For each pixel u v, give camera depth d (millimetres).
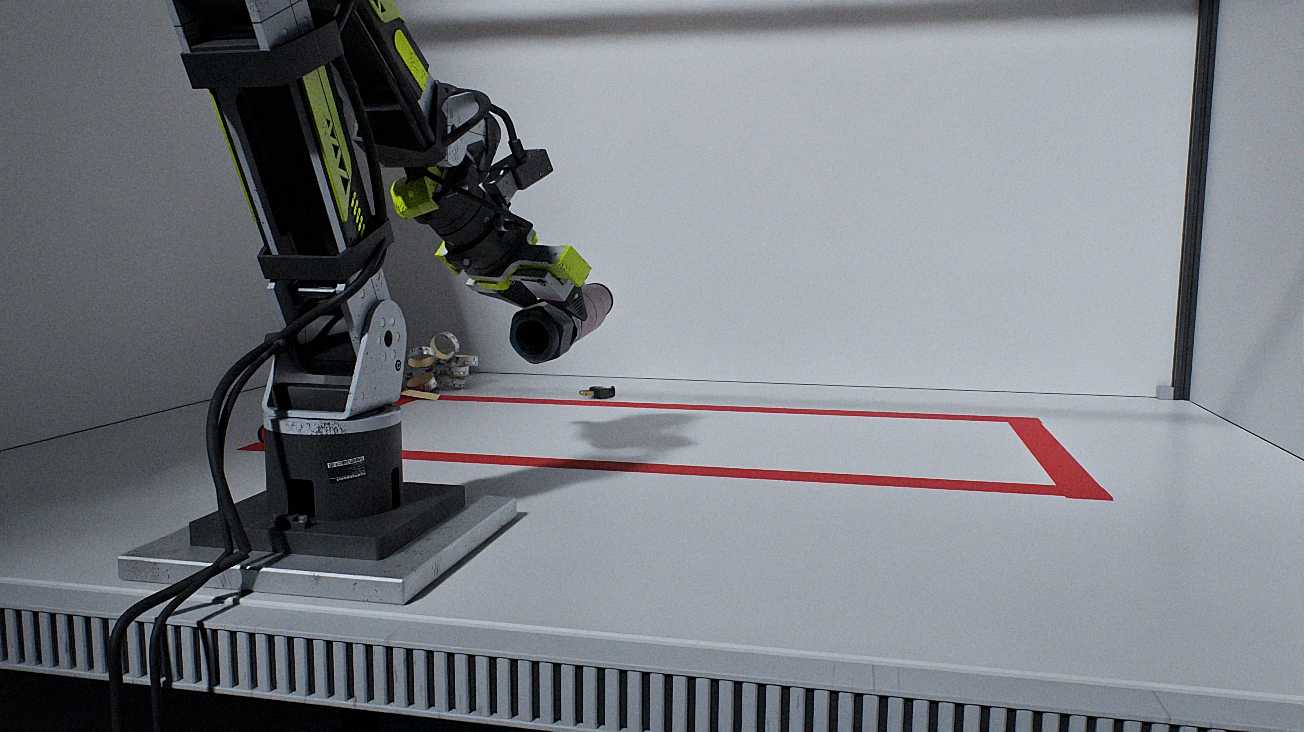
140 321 1239
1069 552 731
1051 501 872
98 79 1159
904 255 1495
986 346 1486
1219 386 1299
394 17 718
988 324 1482
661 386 1521
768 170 1522
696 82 1528
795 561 707
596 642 572
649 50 1537
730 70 1515
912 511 838
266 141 671
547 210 1603
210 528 674
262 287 1485
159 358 1274
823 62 1485
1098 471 986
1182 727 488
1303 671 533
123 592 645
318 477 682
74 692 2341
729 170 1534
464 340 1660
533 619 598
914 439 1135
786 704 532
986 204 1462
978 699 506
